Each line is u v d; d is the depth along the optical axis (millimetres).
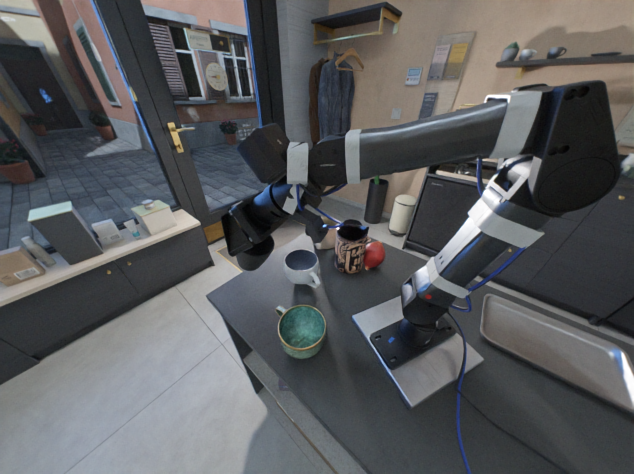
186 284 1642
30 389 1052
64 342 1231
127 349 1223
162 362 1165
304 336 462
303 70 1975
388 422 348
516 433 336
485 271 1619
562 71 1265
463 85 1578
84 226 1135
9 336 1028
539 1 1210
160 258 1448
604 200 1085
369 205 2301
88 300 1222
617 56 1035
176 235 1473
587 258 1221
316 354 439
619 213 1071
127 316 1404
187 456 862
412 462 310
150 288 1470
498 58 1408
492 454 316
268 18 1676
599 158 184
